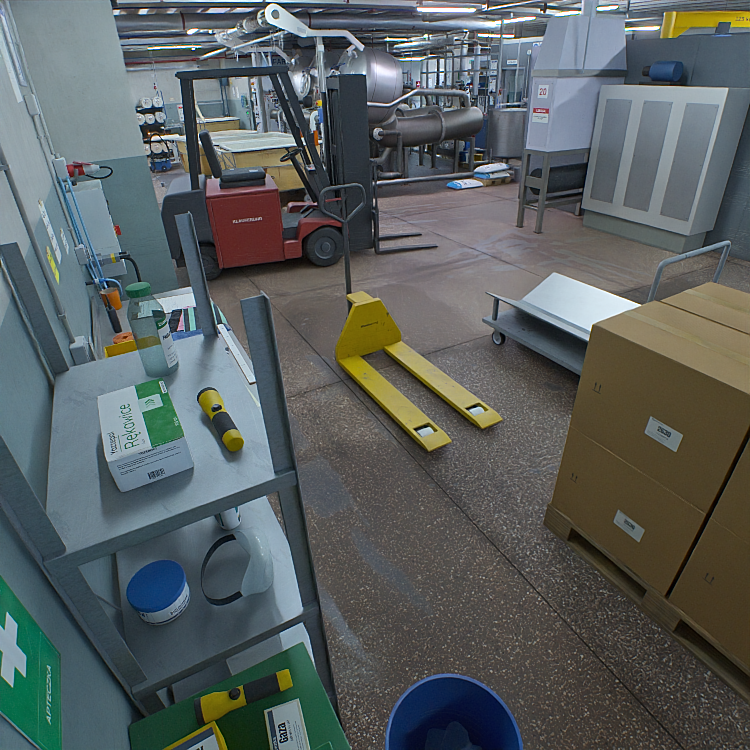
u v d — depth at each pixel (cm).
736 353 150.1
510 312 382.3
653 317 174.0
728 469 142.4
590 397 181.7
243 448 82.9
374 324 351.8
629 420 169.2
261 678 83.0
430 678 127.6
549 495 243.3
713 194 519.2
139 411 81.9
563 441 278.3
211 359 109.8
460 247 592.6
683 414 150.4
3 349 79.8
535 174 622.4
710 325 167.4
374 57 782.9
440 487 251.4
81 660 69.2
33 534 62.2
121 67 266.3
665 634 179.1
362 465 267.3
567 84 550.6
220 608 98.0
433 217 721.1
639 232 587.8
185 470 78.6
